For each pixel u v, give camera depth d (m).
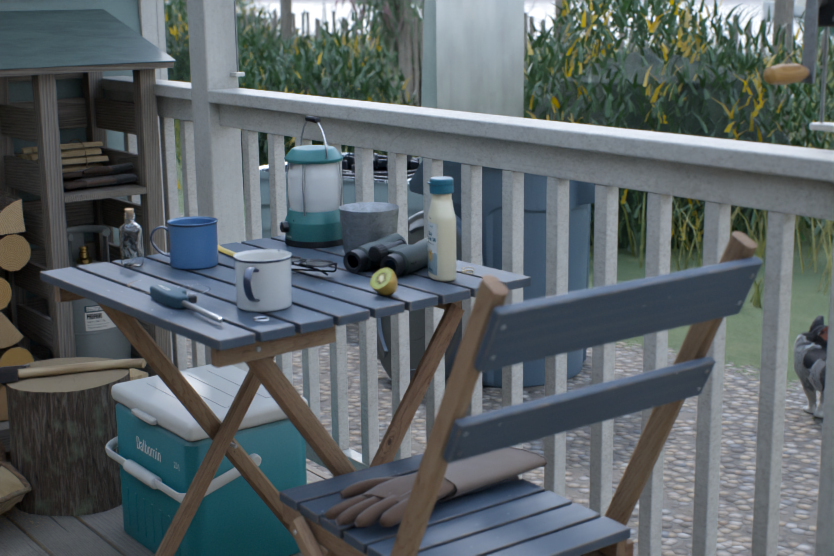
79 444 2.965
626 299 1.480
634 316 1.512
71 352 3.388
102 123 3.639
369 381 2.857
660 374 1.632
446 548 1.742
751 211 6.042
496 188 3.763
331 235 2.406
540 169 2.300
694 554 2.141
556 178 2.274
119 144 3.788
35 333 3.530
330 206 2.406
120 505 3.050
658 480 2.205
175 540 2.379
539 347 1.441
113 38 3.444
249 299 1.900
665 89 5.747
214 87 3.187
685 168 2.032
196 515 2.612
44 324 3.465
